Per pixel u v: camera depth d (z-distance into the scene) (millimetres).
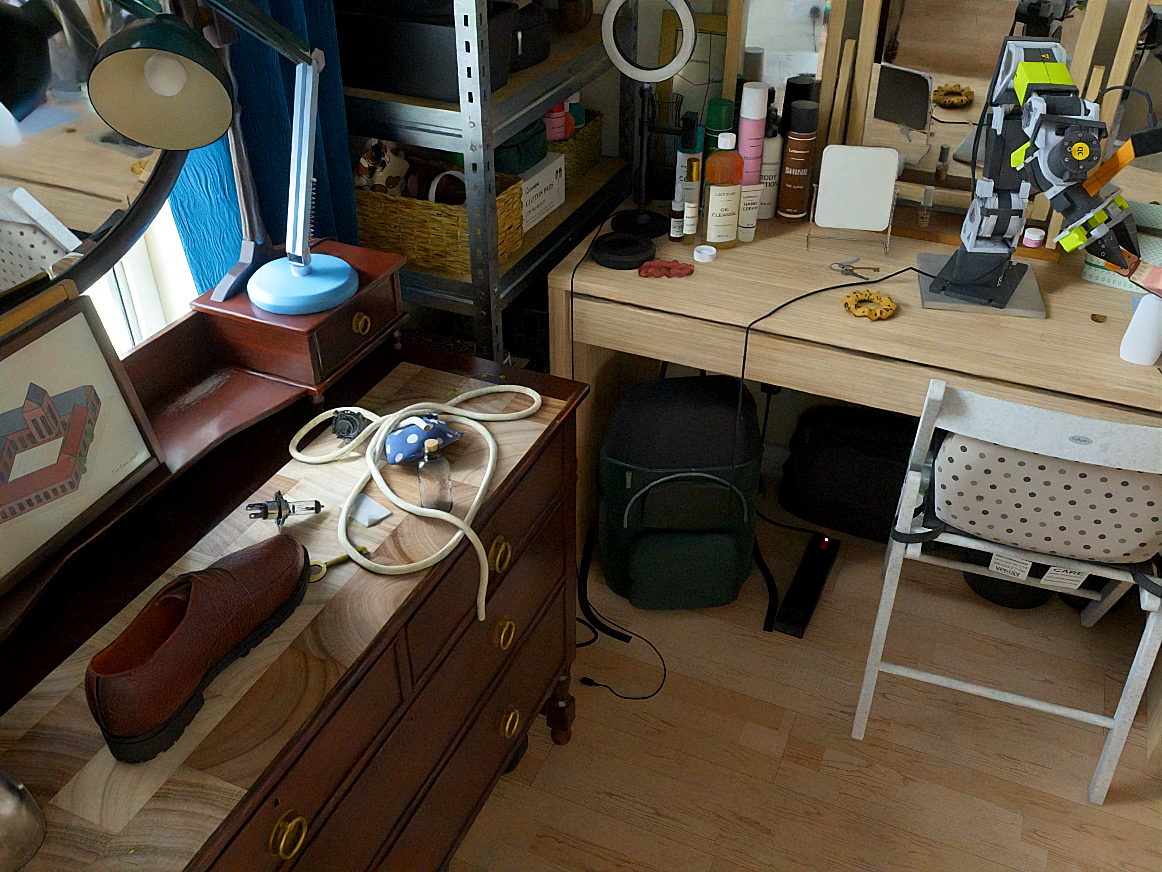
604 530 2222
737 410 2059
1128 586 1977
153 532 1270
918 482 1749
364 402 1505
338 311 1425
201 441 1326
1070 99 1513
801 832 1823
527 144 1987
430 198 1850
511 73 1847
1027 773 1927
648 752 1959
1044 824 1840
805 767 1934
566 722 1912
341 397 1518
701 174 2221
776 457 2619
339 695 1068
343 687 1074
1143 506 1579
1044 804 1873
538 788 1893
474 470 1373
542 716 2027
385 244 1925
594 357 2144
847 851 1793
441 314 2505
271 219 1668
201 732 1023
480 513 1303
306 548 1245
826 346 1783
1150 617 1731
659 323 1880
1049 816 1853
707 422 2048
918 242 2024
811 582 2292
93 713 957
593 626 2225
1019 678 2113
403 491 1336
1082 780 1915
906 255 1977
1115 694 2081
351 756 1157
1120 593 2019
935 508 1746
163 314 1829
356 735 1156
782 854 1788
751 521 2194
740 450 2085
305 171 1389
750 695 2073
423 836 1403
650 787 1896
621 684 2094
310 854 1122
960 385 1710
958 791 1894
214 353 1483
